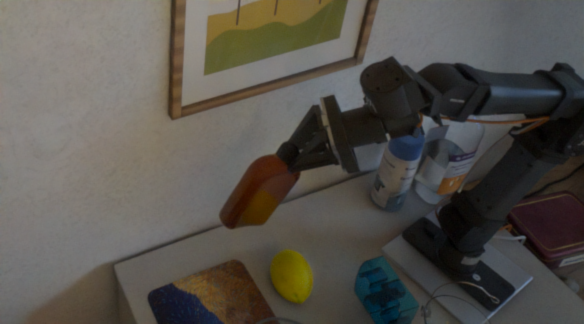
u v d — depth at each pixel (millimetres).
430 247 1138
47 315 1188
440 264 1108
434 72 849
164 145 1042
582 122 868
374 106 824
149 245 1189
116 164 1023
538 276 1101
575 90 858
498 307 1039
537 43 1321
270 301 1077
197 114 1031
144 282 1116
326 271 1123
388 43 1122
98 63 887
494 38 1246
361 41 1063
